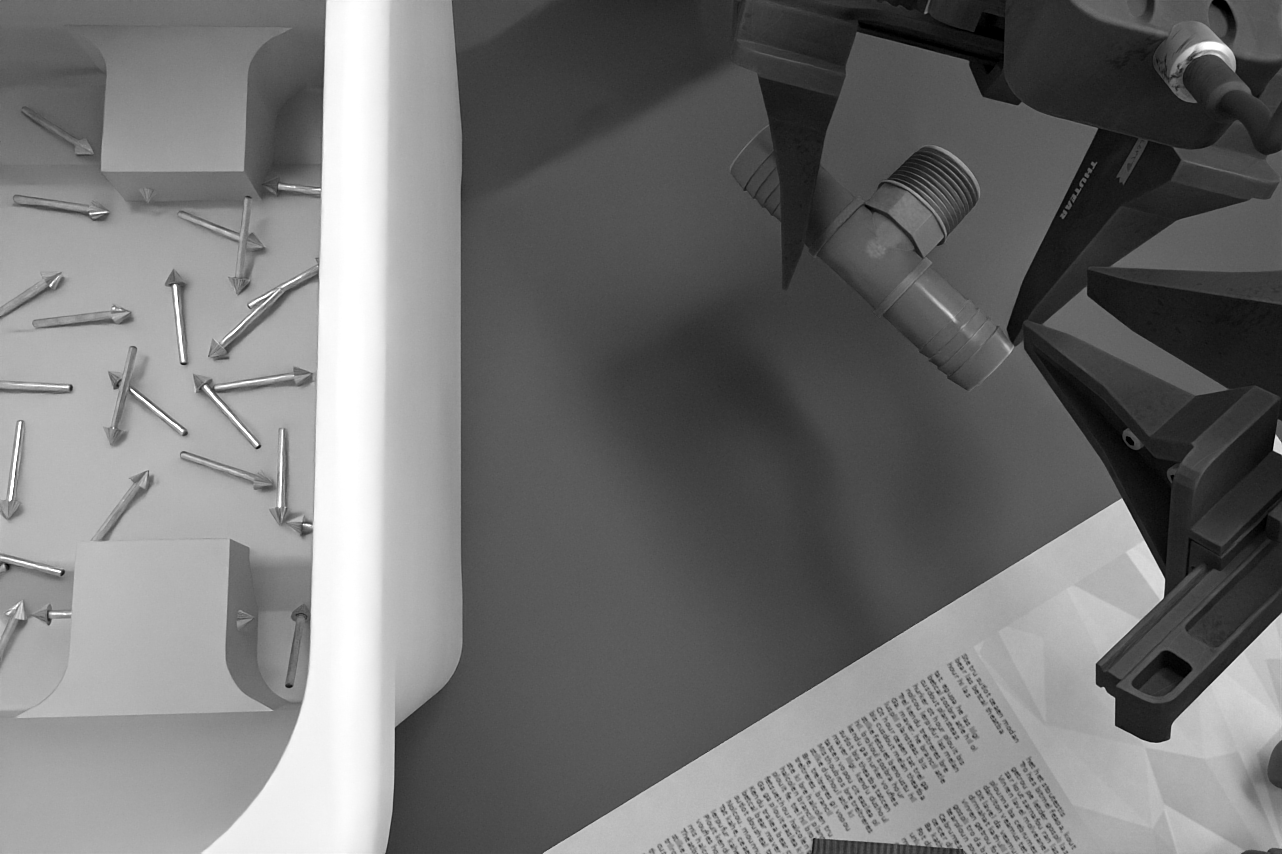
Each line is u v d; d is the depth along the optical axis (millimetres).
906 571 468
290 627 448
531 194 492
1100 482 480
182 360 447
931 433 480
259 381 445
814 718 454
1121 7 220
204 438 444
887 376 484
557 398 475
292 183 469
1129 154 336
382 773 123
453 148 409
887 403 482
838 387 482
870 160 503
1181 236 504
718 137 502
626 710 451
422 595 242
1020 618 466
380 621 125
